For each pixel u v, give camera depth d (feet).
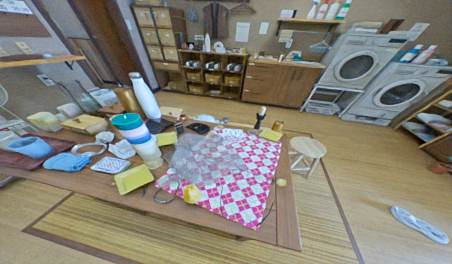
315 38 6.333
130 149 1.628
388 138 6.001
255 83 7.155
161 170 1.421
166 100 8.066
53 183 1.243
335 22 5.217
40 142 1.387
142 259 2.408
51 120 1.792
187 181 1.318
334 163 4.579
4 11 3.337
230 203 1.168
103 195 1.178
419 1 4.939
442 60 4.939
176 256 2.464
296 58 6.732
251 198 1.213
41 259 2.341
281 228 1.044
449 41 5.513
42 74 4.196
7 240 2.520
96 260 2.367
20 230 2.652
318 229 2.944
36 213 2.904
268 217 1.104
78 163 1.352
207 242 2.654
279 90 7.162
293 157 4.523
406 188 3.918
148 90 1.893
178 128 1.880
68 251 2.442
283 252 2.591
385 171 4.408
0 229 2.648
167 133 1.860
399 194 3.746
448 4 4.855
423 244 2.818
